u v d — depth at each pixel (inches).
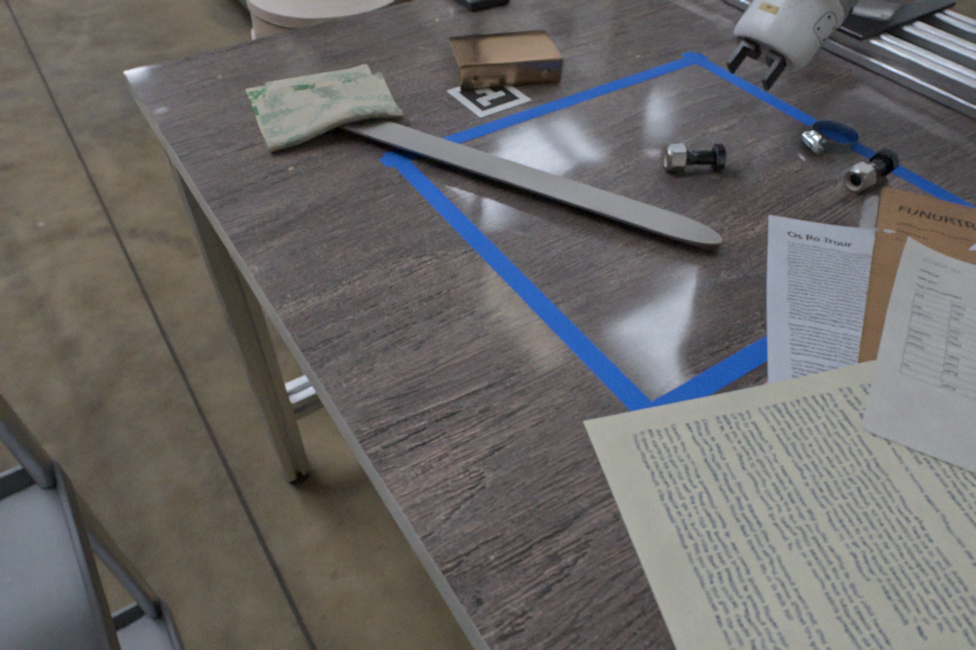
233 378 59.11
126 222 73.18
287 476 50.89
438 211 24.07
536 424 18.03
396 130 26.66
